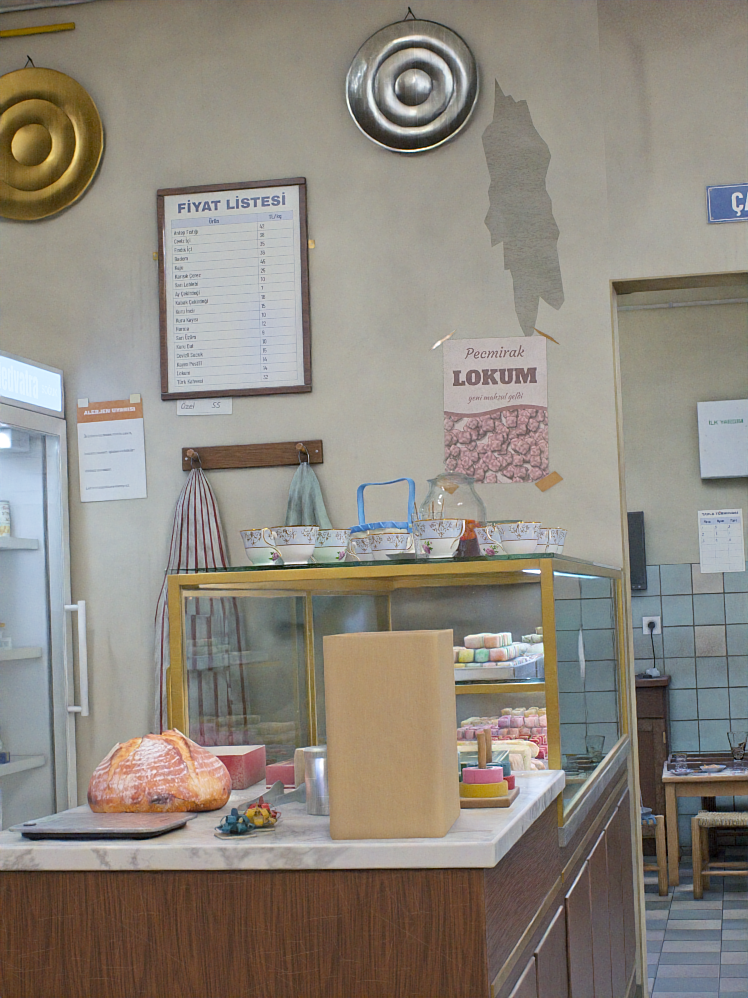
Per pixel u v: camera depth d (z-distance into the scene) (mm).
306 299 5131
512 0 5071
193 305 5210
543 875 2776
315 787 2495
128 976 2237
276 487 5136
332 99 5165
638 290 5128
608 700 4910
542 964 2647
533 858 2657
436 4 5117
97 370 5267
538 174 5027
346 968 2180
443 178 5085
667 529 8360
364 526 4314
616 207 4979
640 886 4900
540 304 5008
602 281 4976
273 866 2196
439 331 5063
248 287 5179
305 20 5195
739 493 8301
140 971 2234
